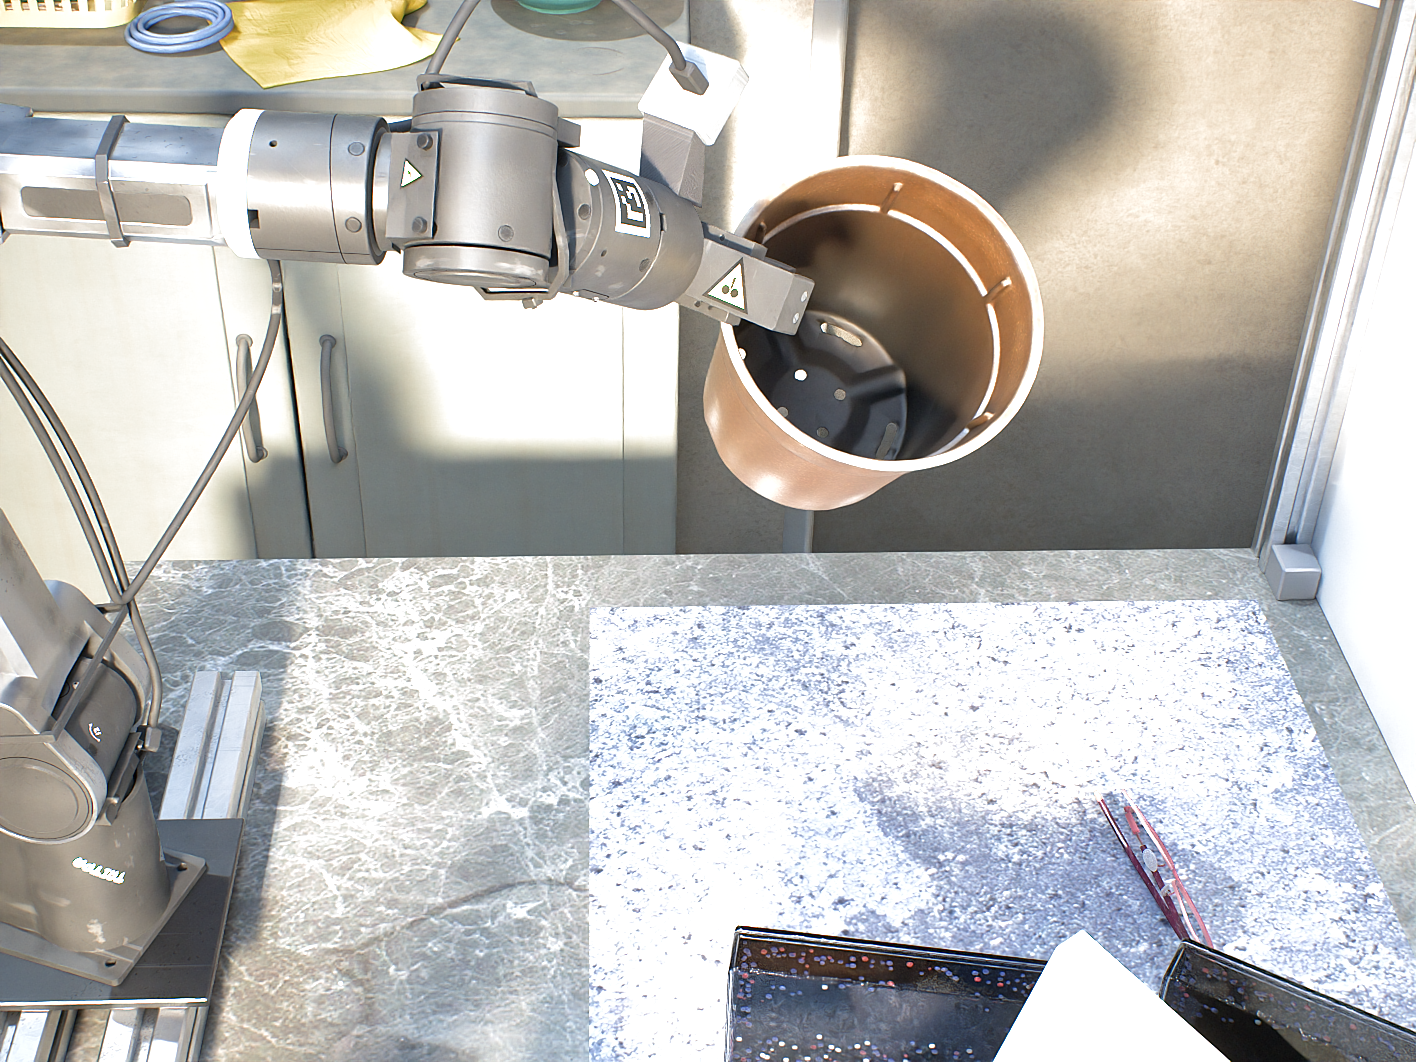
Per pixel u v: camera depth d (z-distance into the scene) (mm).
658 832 1141
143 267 1679
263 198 741
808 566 1351
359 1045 1014
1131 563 1361
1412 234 1167
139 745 971
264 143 742
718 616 1303
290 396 1767
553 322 1717
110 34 1671
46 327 1713
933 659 1271
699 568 1347
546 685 1245
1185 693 1249
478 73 1619
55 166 747
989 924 1088
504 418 1777
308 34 1675
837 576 1343
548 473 1814
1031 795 1171
